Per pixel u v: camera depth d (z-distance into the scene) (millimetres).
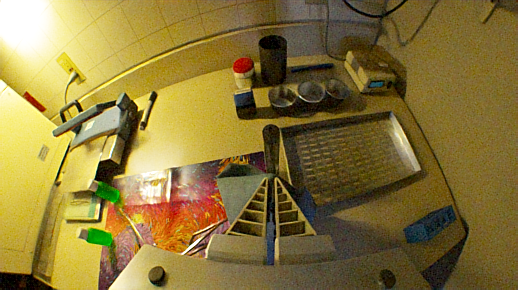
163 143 368
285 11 374
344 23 405
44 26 174
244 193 163
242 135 357
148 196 303
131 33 317
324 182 292
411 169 280
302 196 148
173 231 266
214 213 281
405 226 231
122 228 269
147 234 264
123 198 303
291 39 431
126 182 323
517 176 94
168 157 347
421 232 184
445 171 263
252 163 323
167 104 435
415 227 199
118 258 237
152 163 343
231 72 469
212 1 323
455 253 216
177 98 441
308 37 430
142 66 393
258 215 86
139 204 294
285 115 373
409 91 358
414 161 277
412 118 344
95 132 358
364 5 355
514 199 97
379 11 364
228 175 285
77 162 307
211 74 476
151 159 349
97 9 230
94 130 364
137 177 327
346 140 328
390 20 356
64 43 239
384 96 385
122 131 353
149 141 376
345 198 256
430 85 280
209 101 418
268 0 345
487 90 140
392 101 375
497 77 116
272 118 372
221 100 414
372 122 346
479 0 107
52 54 236
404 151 301
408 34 308
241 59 392
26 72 213
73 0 182
